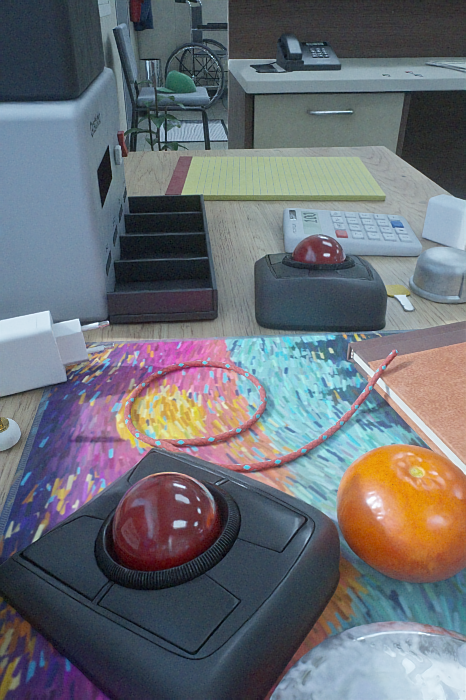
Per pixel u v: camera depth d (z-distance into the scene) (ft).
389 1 6.966
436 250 1.669
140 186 2.645
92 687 0.724
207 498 0.779
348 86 5.490
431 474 0.812
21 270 1.408
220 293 1.697
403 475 0.811
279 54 6.333
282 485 1.021
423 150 8.017
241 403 1.226
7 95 1.279
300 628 0.747
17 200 1.312
